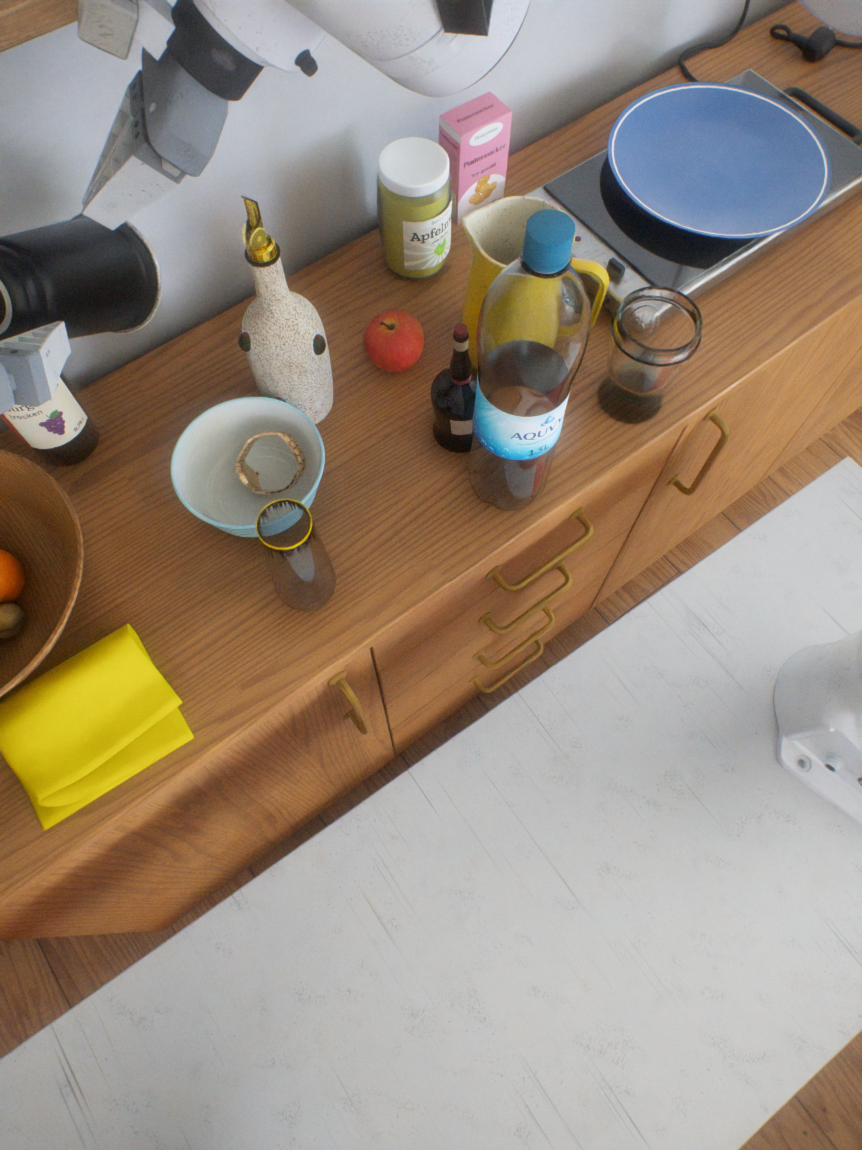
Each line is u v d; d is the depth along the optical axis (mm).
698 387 890
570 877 742
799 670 789
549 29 954
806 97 1048
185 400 881
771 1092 673
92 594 785
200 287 919
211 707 739
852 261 968
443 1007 698
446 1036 689
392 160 846
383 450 855
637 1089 673
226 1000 699
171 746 720
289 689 746
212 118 463
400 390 887
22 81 641
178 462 768
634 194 925
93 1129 660
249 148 820
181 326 946
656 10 1046
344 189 943
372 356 859
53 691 711
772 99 991
